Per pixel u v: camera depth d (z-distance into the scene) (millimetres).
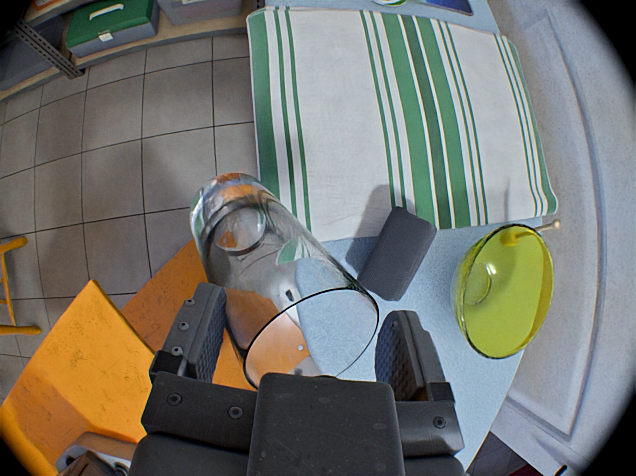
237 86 1188
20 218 1074
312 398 65
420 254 307
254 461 50
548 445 415
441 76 364
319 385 68
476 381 386
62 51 977
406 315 137
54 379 330
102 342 341
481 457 1401
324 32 344
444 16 367
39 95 1061
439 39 363
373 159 355
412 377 109
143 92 1141
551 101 410
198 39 1159
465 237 375
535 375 507
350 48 349
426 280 370
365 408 64
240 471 64
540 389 484
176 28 1050
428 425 82
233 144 1195
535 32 388
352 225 354
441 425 82
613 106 271
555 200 384
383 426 60
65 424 332
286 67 337
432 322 372
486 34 373
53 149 1090
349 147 352
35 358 326
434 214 366
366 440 57
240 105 1193
